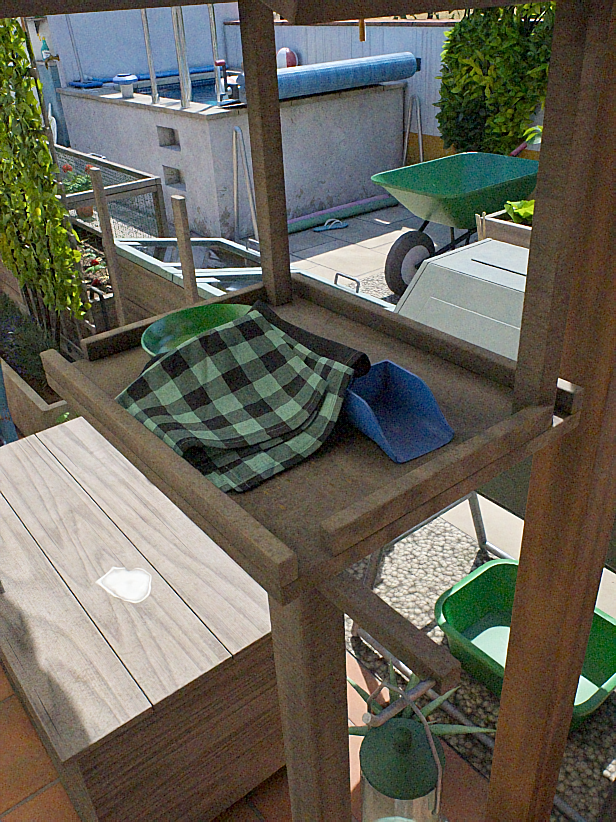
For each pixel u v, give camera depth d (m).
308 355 0.599
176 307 2.095
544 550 0.905
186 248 1.746
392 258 3.571
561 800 1.402
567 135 0.445
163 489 0.523
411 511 0.474
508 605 1.869
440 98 4.979
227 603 1.341
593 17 0.411
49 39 7.924
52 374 0.658
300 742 0.838
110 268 2.183
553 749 1.100
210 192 4.596
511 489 1.216
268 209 0.731
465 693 1.669
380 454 0.532
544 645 0.970
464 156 4.046
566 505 0.849
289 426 0.554
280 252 0.761
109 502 1.626
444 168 3.970
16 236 2.562
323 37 5.663
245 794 1.443
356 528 0.441
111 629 1.300
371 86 5.018
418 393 0.558
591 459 0.796
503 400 0.590
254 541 0.426
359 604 0.647
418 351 0.675
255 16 0.643
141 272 2.206
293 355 0.605
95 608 1.347
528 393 0.544
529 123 4.433
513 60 4.263
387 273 3.610
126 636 1.284
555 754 1.117
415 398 0.563
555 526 0.875
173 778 1.276
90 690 1.188
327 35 5.621
